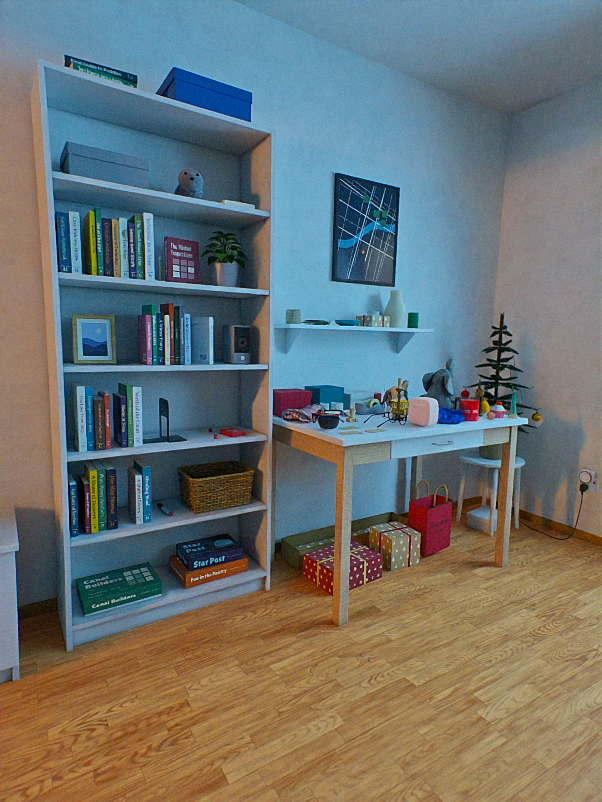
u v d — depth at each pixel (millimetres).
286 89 2232
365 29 2225
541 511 2990
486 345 3200
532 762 1319
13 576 1517
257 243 2031
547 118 2849
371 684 1579
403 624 1908
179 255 1891
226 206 1827
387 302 2706
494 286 3169
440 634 1852
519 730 1420
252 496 2186
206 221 2031
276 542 2506
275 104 2212
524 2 2056
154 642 1769
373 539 2445
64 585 1701
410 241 2740
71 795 1202
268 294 1964
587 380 2720
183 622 1891
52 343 1651
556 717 1475
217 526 2277
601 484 2689
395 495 2925
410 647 1769
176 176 1986
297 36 2231
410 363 2857
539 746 1370
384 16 2138
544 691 1578
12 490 1843
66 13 1761
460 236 2946
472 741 1376
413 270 2779
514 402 2308
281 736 1372
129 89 1604
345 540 1843
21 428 1833
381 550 2390
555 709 1505
